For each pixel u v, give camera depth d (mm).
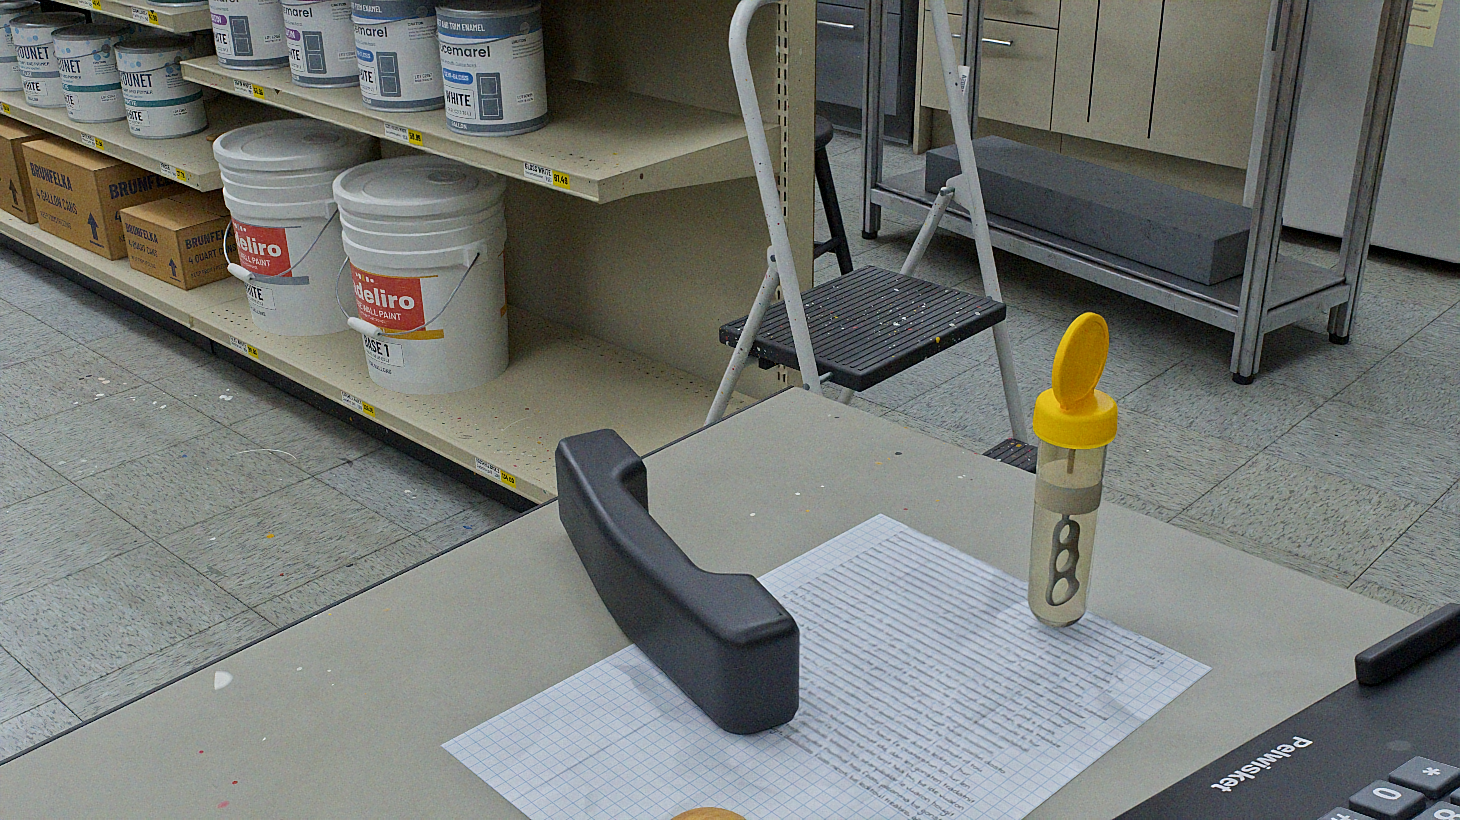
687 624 532
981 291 3463
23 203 3604
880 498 691
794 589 621
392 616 607
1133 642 583
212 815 500
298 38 2658
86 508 2581
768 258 1936
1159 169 4033
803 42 2374
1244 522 2484
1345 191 3594
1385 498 2551
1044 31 4066
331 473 2687
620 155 2265
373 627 600
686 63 2550
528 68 2354
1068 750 524
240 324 3021
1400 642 525
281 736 537
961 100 2139
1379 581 2315
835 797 503
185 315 3103
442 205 2541
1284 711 543
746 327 2017
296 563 2406
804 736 533
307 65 2672
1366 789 447
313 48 2654
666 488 702
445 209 2546
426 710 550
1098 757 520
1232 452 2714
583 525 614
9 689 2107
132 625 2250
